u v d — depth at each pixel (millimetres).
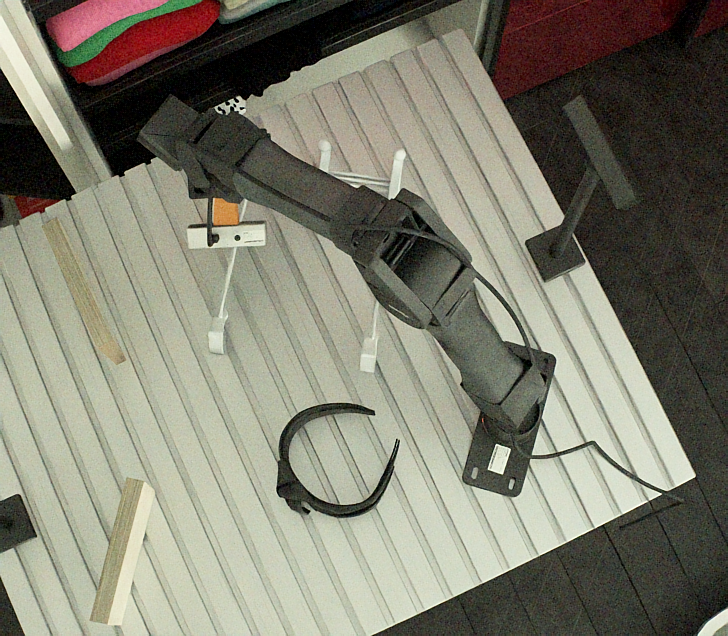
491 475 1552
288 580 1532
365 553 1540
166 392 1588
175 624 1518
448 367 1596
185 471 1576
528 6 2194
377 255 1201
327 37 2105
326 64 2557
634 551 2391
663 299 2511
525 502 1554
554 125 2600
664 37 2653
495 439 1557
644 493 1561
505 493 1547
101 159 2073
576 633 2354
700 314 2504
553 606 2367
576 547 2395
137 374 1596
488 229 1638
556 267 1614
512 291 1619
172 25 1842
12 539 1530
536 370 1427
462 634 2355
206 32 1958
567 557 2390
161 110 1360
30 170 2050
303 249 1632
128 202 1648
